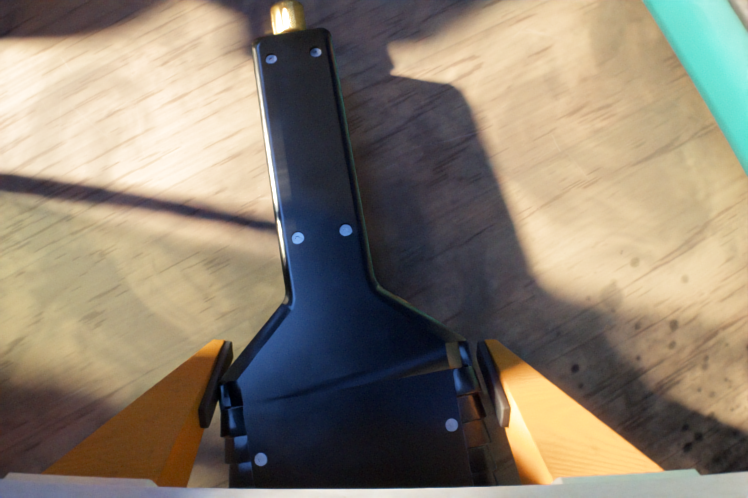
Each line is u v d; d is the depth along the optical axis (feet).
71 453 0.365
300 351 0.475
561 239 0.598
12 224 0.575
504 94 0.612
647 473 0.342
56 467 0.350
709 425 0.585
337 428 0.464
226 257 0.581
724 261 0.604
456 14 0.619
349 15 0.613
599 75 0.619
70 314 0.568
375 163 0.598
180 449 0.394
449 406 0.470
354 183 0.509
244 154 0.593
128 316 0.571
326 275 0.488
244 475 0.457
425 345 0.479
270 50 0.526
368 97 0.605
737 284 0.602
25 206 0.577
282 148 0.508
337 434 0.463
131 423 0.402
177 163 0.589
